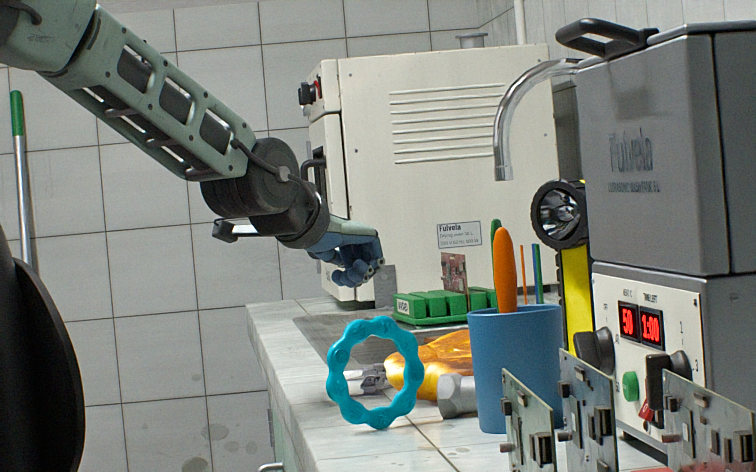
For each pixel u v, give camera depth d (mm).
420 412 1714
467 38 3257
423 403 1782
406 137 3164
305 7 4242
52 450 213
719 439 922
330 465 1432
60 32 1640
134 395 4227
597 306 1429
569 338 1784
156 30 4207
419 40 4273
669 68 1154
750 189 1122
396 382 1755
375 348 2627
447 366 1728
